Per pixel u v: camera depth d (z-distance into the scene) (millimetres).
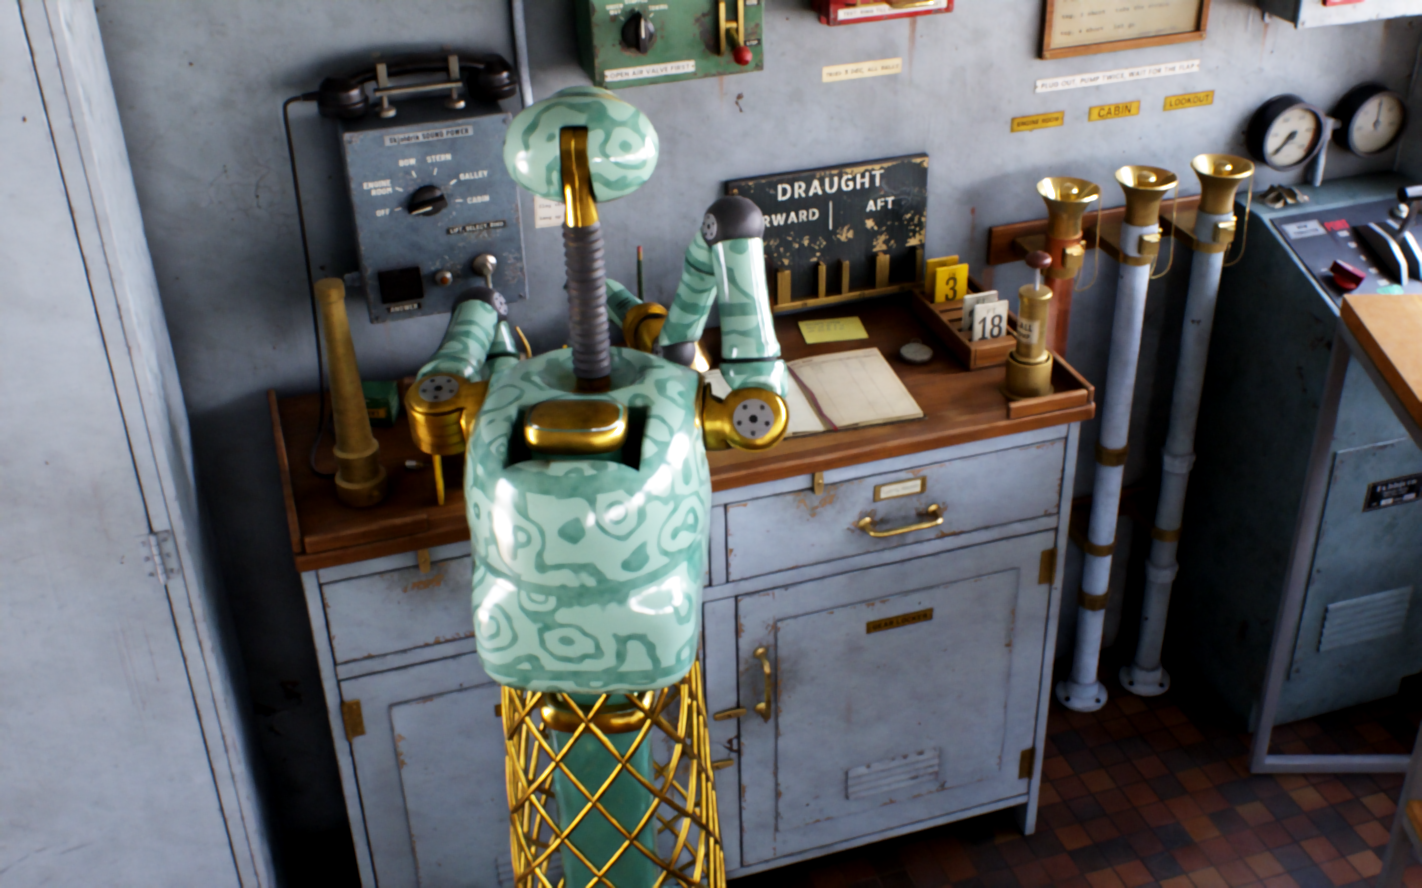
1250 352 2796
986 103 2543
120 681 1990
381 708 2234
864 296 2609
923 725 2588
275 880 2367
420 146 2162
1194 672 3177
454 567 2155
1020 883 2724
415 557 2128
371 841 2349
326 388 2428
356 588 2123
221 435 2412
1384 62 2749
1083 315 2817
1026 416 2320
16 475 1813
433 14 2200
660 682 1774
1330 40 2691
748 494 2250
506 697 1893
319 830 2852
